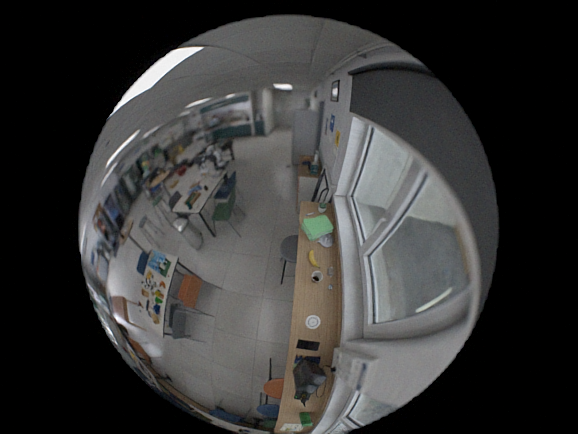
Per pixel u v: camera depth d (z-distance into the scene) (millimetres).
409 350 139
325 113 1758
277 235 2494
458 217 101
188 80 436
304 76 1560
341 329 729
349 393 282
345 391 311
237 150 4930
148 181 3038
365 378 199
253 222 2665
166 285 1119
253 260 2198
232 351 1280
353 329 648
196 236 2140
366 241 877
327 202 1571
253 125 5622
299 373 449
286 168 3874
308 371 395
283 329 1566
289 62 724
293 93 5415
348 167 1110
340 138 1118
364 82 345
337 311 843
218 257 2200
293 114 2705
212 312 1626
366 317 628
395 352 196
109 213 1429
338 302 884
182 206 1925
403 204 473
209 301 1727
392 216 562
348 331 645
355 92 509
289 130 6712
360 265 922
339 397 272
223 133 5877
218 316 1602
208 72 500
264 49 304
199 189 2146
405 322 301
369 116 461
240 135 6060
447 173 122
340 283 935
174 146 5534
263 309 1738
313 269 1049
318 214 1387
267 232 2530
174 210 1875
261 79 1800
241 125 5583
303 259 1100
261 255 2256
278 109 6397
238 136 6133
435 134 113
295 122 2888
